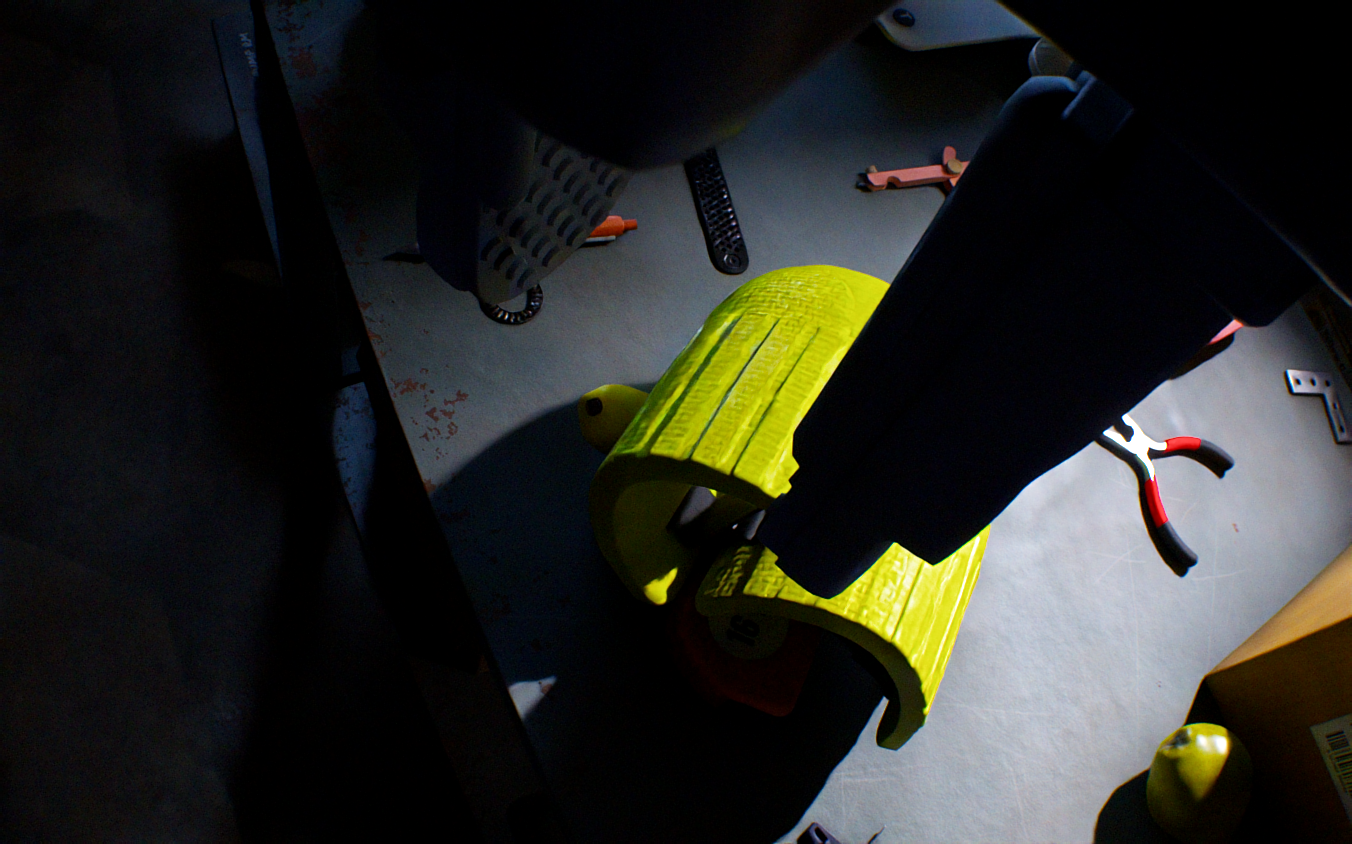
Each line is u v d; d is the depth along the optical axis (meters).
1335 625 0.474
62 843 1.090
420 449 0.533
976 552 0.496
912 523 0.084
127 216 1.484
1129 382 0.057
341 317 1.499
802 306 0.467
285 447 1.396
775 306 0.471
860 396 0.079
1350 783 0.479
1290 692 0.513
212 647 1.256
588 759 0.485
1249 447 0.670
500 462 0.540
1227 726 0.569
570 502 0.540
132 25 1.644
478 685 1.139
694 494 0.512
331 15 0.644
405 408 0.540
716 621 0.492
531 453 0.546
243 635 1.274
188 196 1.524
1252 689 0.542
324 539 1.356
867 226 0.665
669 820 0.481
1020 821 0.517
